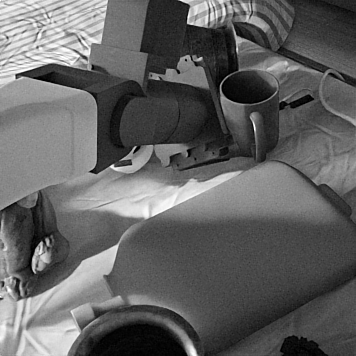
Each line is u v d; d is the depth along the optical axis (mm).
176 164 582
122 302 658
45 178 365
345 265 664
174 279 660
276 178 751
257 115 793
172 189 834
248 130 823
